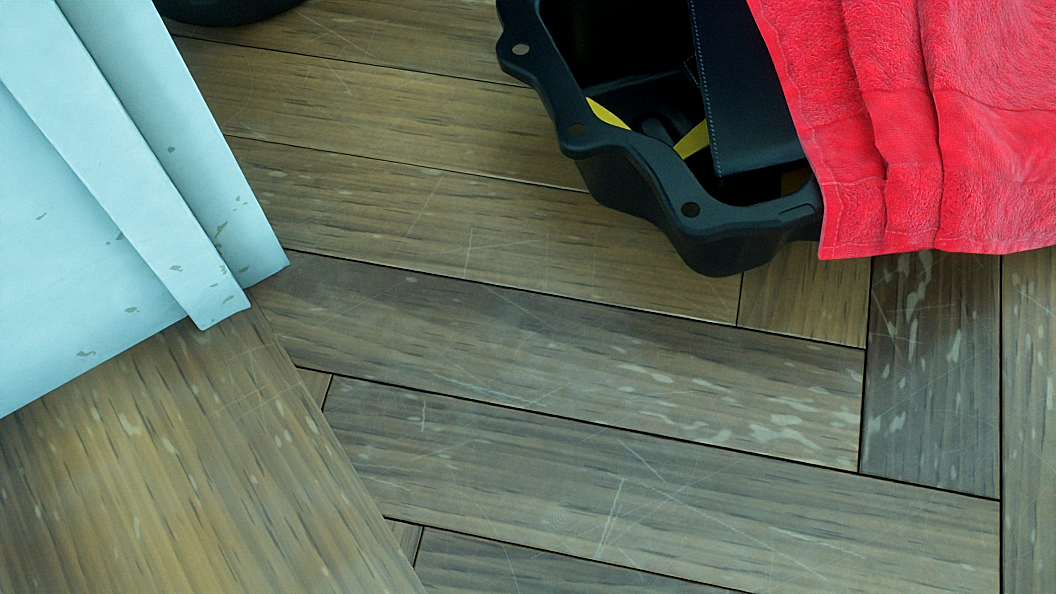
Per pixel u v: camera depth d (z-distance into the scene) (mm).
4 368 477
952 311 519
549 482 485
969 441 487
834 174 445
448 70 604
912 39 460
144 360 517
